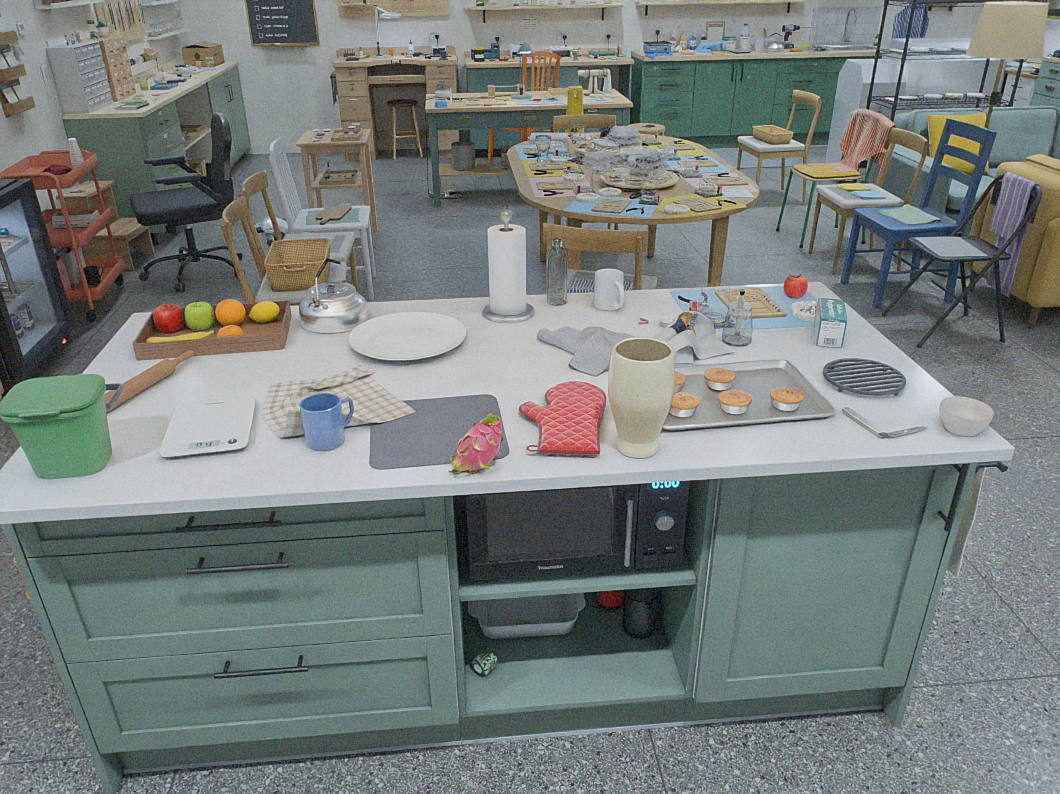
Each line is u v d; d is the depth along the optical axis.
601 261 5.416
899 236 4.479
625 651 2.167
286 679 1.882
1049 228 4.109
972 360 4.049
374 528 1.697
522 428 1.730
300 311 2.189
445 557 1.749
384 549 1.725
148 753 2.031
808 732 2.136
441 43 8.192
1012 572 2.673
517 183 4.229
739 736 2.128
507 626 2.171
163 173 5.804
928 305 4.679
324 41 8.087
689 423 1.737
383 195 6.977
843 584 1.903
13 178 4.228
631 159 4.407
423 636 1.851
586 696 2.037
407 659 1.887
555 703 2.020
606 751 2.093
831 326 2.036
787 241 5.739
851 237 4.864
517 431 1.719
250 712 1.920
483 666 2.071
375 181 7.414
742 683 2.015
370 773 2.045
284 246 3.969
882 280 4.573
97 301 4.894
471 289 4.993
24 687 2.301
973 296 4.792
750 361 1.957
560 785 2.009
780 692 2.043
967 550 2.773
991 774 2.021
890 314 4.571
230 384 1.925
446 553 1.770
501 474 1.578
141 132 5.484
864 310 4.626
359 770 2.053
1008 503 3.005
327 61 8.174
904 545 1.864
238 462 1.627
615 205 3.808
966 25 8.574
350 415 1.711
